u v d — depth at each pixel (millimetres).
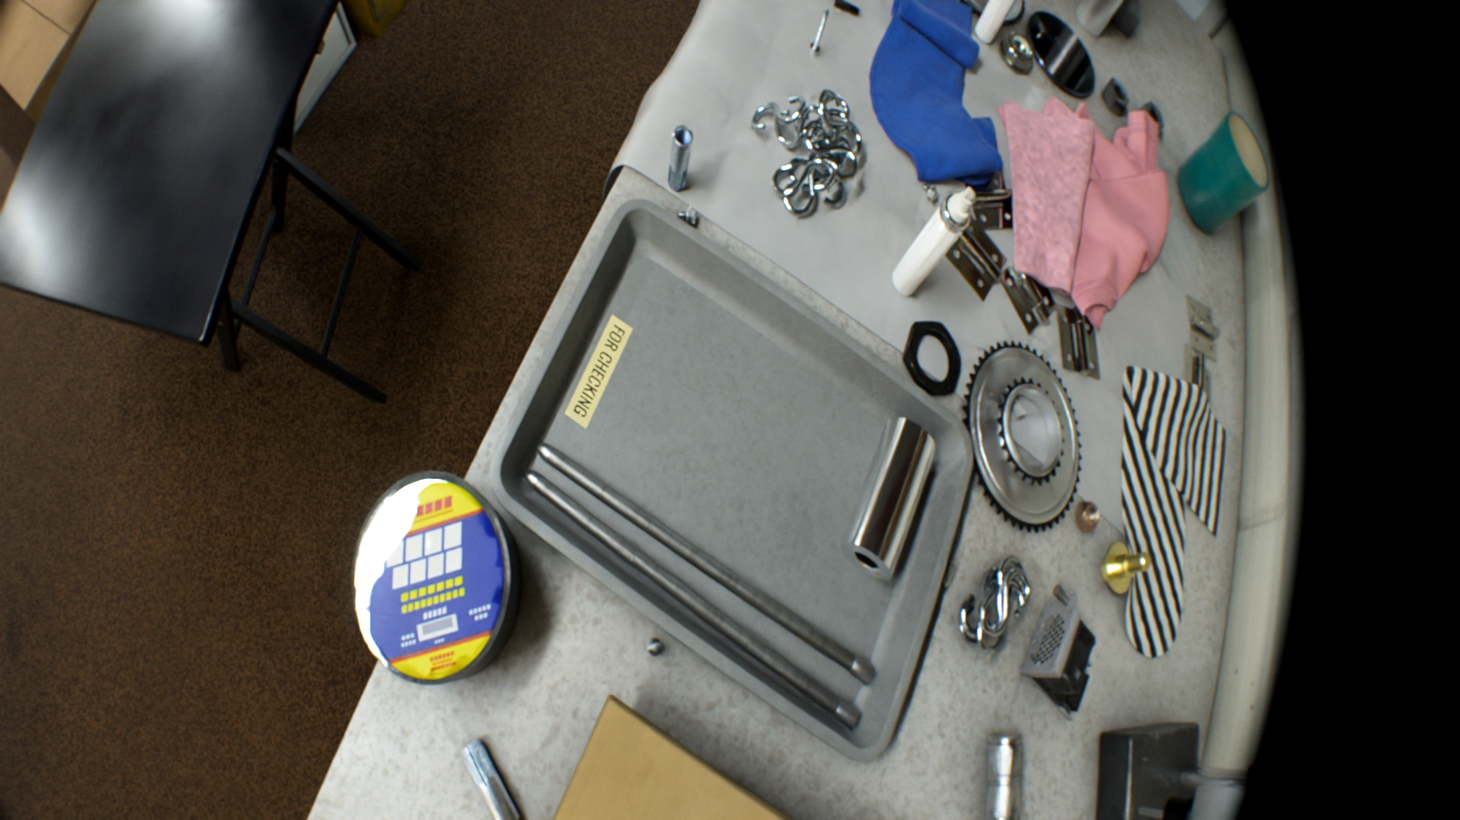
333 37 1517
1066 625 351
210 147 709
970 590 397
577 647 389
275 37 754
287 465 1332
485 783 357
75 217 691
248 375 1384
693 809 307
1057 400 424
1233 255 477
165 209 688
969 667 384
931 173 465
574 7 1652
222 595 1257
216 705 1197
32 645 1200
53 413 1357
